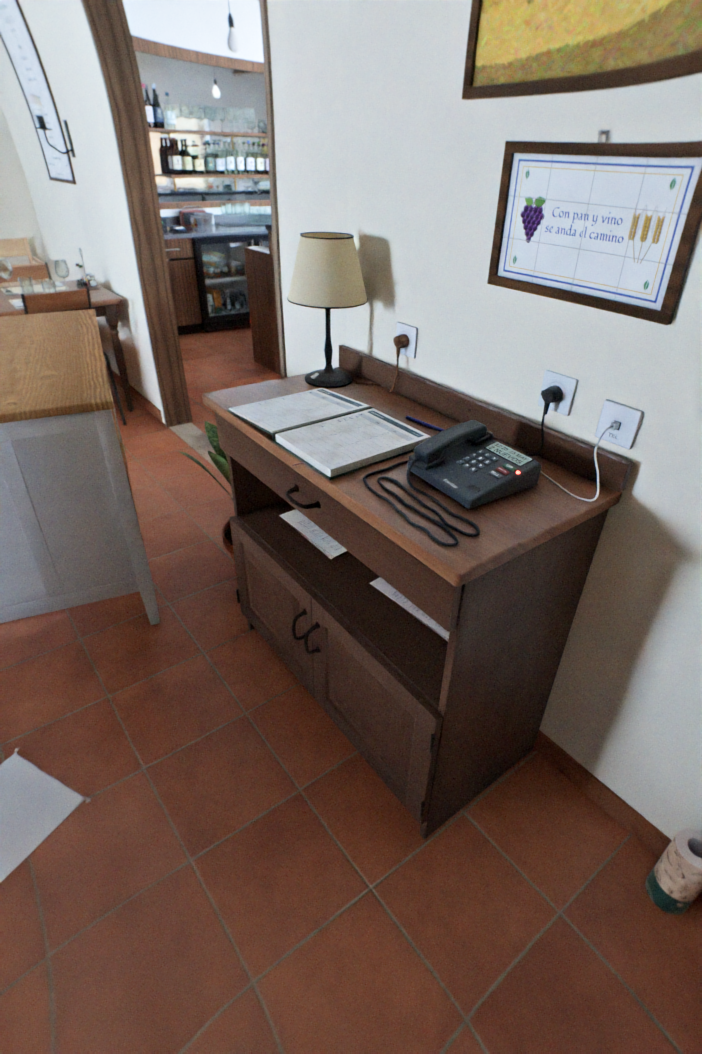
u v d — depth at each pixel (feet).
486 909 4.429
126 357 12.849
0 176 14.859
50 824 4.852
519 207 3.892
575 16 3.245
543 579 3.946
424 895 4.508
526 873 4.672
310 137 5.413
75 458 5.549
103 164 10.122
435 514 3.592
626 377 3.712
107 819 4.930
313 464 4.075
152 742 5.610
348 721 5.260
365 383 5.615
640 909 4.451
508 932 4.291
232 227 18.308
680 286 3.240
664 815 4.639
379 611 4.818
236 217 19.067
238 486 5.849
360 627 4.645
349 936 4.239
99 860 4.631
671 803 4.541
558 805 5.193
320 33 4.866
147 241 10.150
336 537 4.227
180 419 12.110
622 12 3.077
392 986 3.979
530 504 3.737
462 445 4.117
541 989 3.998
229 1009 3.851
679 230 3.145
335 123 5.079
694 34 2.879
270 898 4.449
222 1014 3.831
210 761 5.457
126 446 11.182
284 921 4.311
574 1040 3.813
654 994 4.033
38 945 4.147
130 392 13.434
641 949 4.229
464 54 3.858
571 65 3.319
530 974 4.067
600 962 4.147
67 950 4.116
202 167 17.126
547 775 5.450
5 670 6.299
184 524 8.913
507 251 4.086
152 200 9.887
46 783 5.162
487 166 4.009
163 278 10.616
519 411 4.489
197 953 4.107
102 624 6.980
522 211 3.884
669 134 3.057
